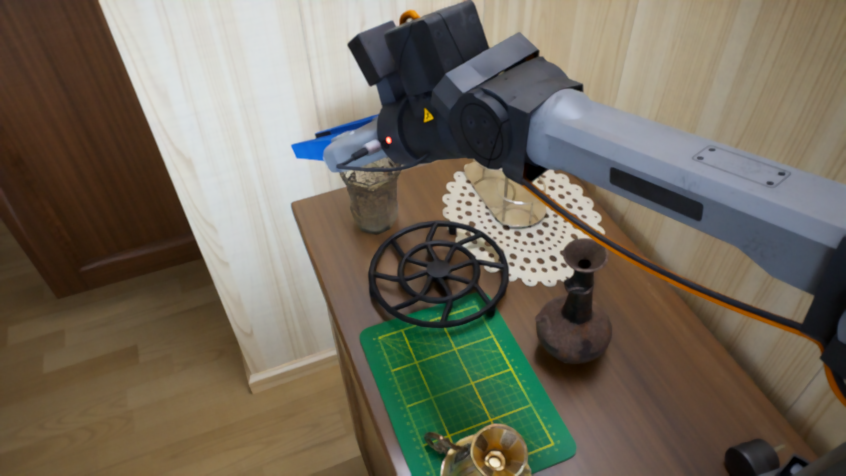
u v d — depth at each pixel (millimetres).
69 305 1906
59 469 1556
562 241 890
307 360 1686
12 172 1440
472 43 479
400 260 875
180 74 1039
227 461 1560
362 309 819
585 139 393
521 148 429
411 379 744
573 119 408
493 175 979
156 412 1656
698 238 789
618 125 394
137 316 1872
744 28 630
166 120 1084
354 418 1313
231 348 1787
